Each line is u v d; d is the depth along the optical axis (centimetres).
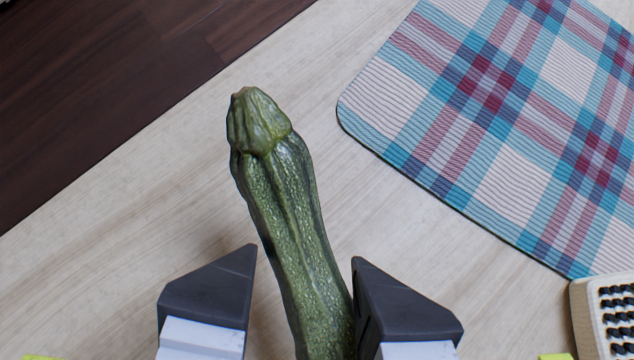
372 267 13.9
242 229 21.8
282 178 13.9
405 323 9.6
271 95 27.1
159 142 24.4
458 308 19.5
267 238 14.0
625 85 28.7
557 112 27.2
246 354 17.1
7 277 17.5
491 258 21.4
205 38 109.4
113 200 21.6
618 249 21.0
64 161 84.2
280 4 117.7
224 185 23.3
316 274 13.1
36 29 104.9
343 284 13.4
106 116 93.4
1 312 16.6
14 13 107.0
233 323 8.6
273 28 113.0
